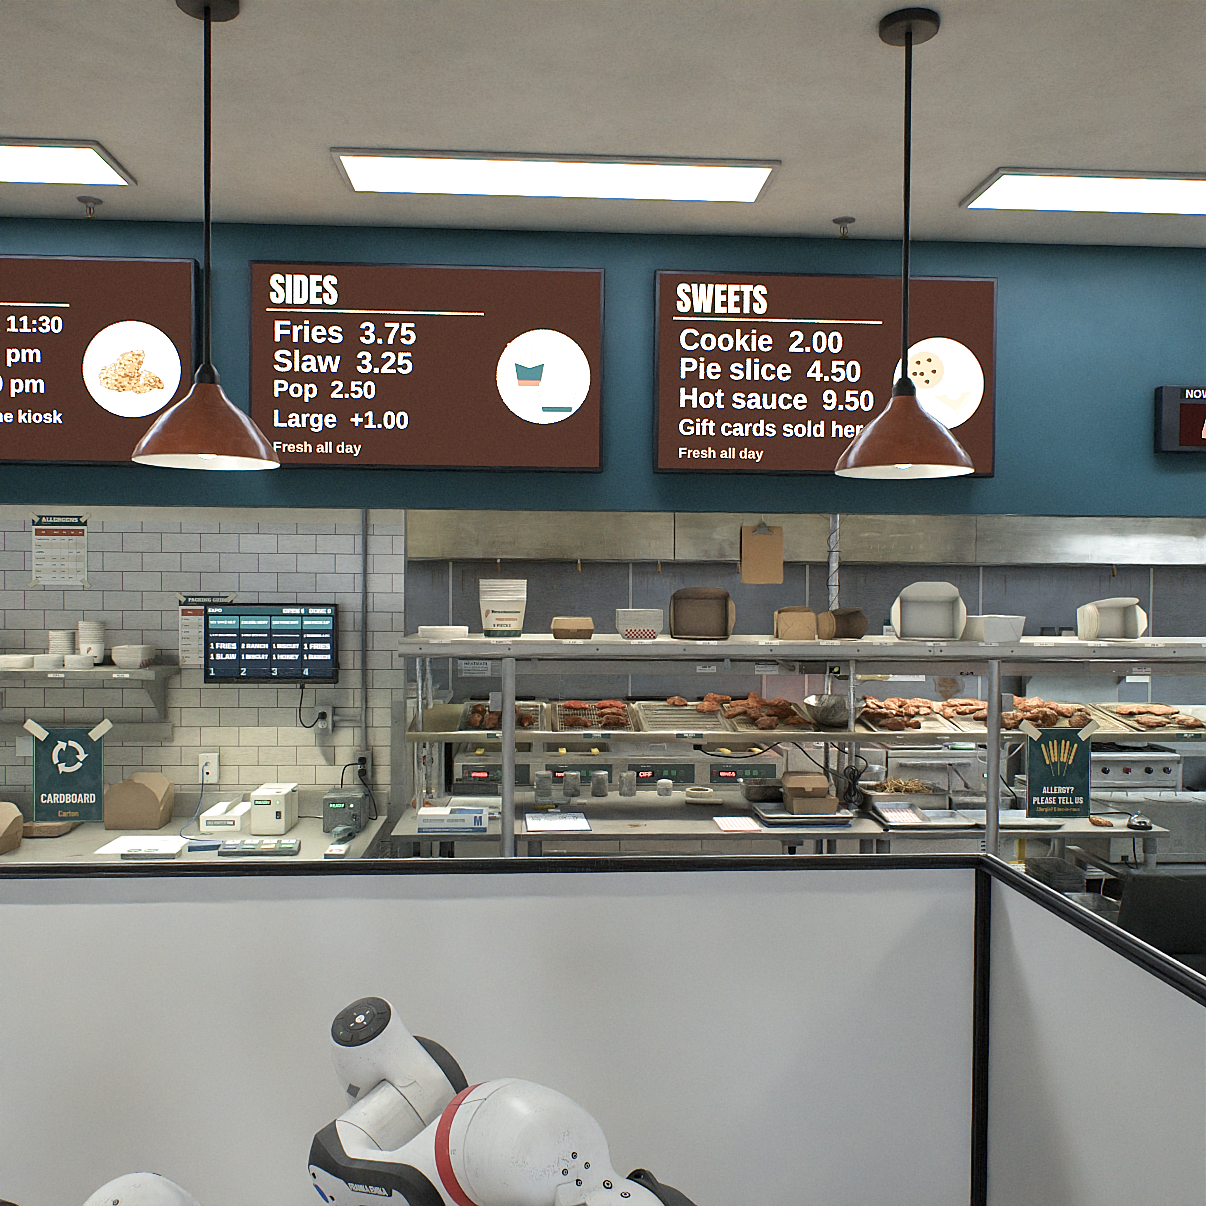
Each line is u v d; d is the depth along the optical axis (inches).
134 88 103.09
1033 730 86.97
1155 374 148.34
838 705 176.35
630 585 283.68
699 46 94.27
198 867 69.50
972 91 102.39
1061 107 105.65
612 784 251.06
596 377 141.21
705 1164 72.98
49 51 96.03
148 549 179.95
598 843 251.30
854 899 73.34
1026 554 249.31
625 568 283.62
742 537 244.19
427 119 109.46
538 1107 38.05
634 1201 36.40
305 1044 70.97
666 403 141.78
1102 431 148.09
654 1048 72.59
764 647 162.92
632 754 256.21
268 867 69.81
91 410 137.80
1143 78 99.54
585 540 243.71
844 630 169.98
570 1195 36.28
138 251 140.63
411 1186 40.70
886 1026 73.66
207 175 86.95
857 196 130.04
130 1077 70.23
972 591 288.80
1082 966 61.24
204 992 70.46
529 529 242.97
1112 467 148.27
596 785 180.99
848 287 142.79
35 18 90.43
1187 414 146.65
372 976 71.19
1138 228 140.76
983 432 144.16
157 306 137.99
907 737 164.31
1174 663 174.49
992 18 89.28
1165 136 112.20
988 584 289.00
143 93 104.13
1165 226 139.91
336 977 71.03
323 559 181.55
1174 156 117.35
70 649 174.91
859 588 287.12
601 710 170.07
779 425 142.65
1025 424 147.49
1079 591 290.40
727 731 163.64
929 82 100.64
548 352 140.81
